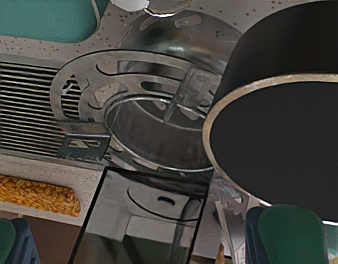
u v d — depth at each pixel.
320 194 0.244
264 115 0.211
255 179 0.248
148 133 0.407
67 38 0.322
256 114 0.211
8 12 0.316
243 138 0.226
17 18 0.318
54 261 1.554
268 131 0.218
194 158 0.398
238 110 0.212
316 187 0.240
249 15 0.349
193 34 0.350
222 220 0.586
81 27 0.317
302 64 0.192
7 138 0.571
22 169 0.619
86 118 0.378
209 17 0.357
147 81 0.346
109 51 0.315
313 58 0.192
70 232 1.594
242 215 0.388
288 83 0.193
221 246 0.613
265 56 0.204
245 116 0.214
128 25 0.386
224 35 0.369
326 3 0.207
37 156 0.584
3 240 0.104
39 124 0.530
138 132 0.402
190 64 0.305
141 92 0.337
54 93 0.364
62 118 0.386
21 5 0.308
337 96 0.192
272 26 0.214
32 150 0.577
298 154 0.225
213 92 0.348
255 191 0.256
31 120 0.532
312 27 0.201
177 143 0.408
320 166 0.227
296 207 0.107
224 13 0.353
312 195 0.246
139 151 0.398
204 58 0.350
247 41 0.222
